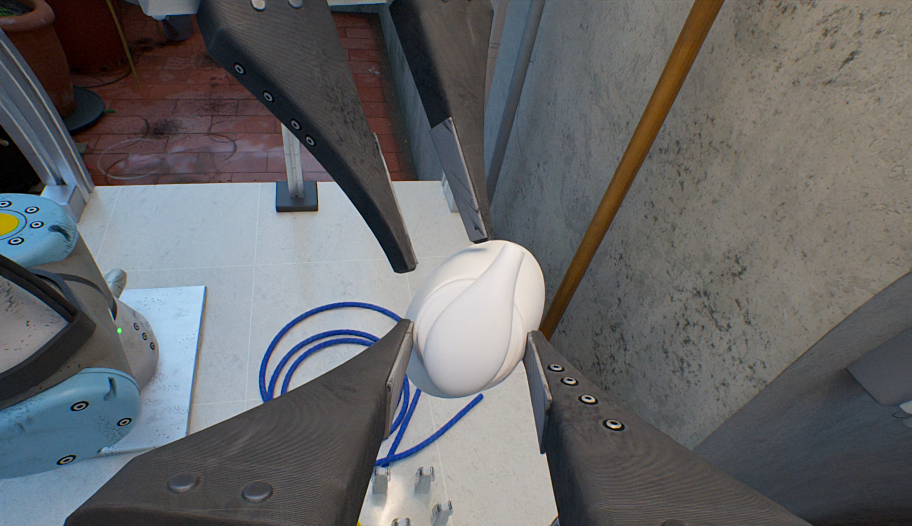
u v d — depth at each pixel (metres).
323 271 0.698
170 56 2.742
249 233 0.725
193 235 0.708
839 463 0.844
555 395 0.124
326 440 0.096
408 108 2.469
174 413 0.528
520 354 0.166
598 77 0.781
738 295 0.535
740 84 0.513
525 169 1.087
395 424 0.560
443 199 0.834
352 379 0.122
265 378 0.581
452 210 0.811
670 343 0.648
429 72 0.196
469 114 0.199
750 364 0.522
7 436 0.327
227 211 0.748
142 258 0.669
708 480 0.092
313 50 0.164
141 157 2.165
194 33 2.948
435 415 0.580
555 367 0.138
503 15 0.636
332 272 0.699
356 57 2.999
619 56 0.721
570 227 0.901
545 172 0.992
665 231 0.647
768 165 0.486
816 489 0.989
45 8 2.007
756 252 0.509
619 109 0.731
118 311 0.510
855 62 0.405
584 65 0.821
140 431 0.510
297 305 0.654
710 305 0.577
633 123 0.700
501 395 0.609
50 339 0.319
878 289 0.394
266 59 0.155
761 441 0.658
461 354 0.140
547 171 0.983
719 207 0.554
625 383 0.753
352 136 0.170
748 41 0.498
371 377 0.124
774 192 0.482
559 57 0.906
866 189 0.399
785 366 0.479
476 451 0.559
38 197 0.428
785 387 0.516
